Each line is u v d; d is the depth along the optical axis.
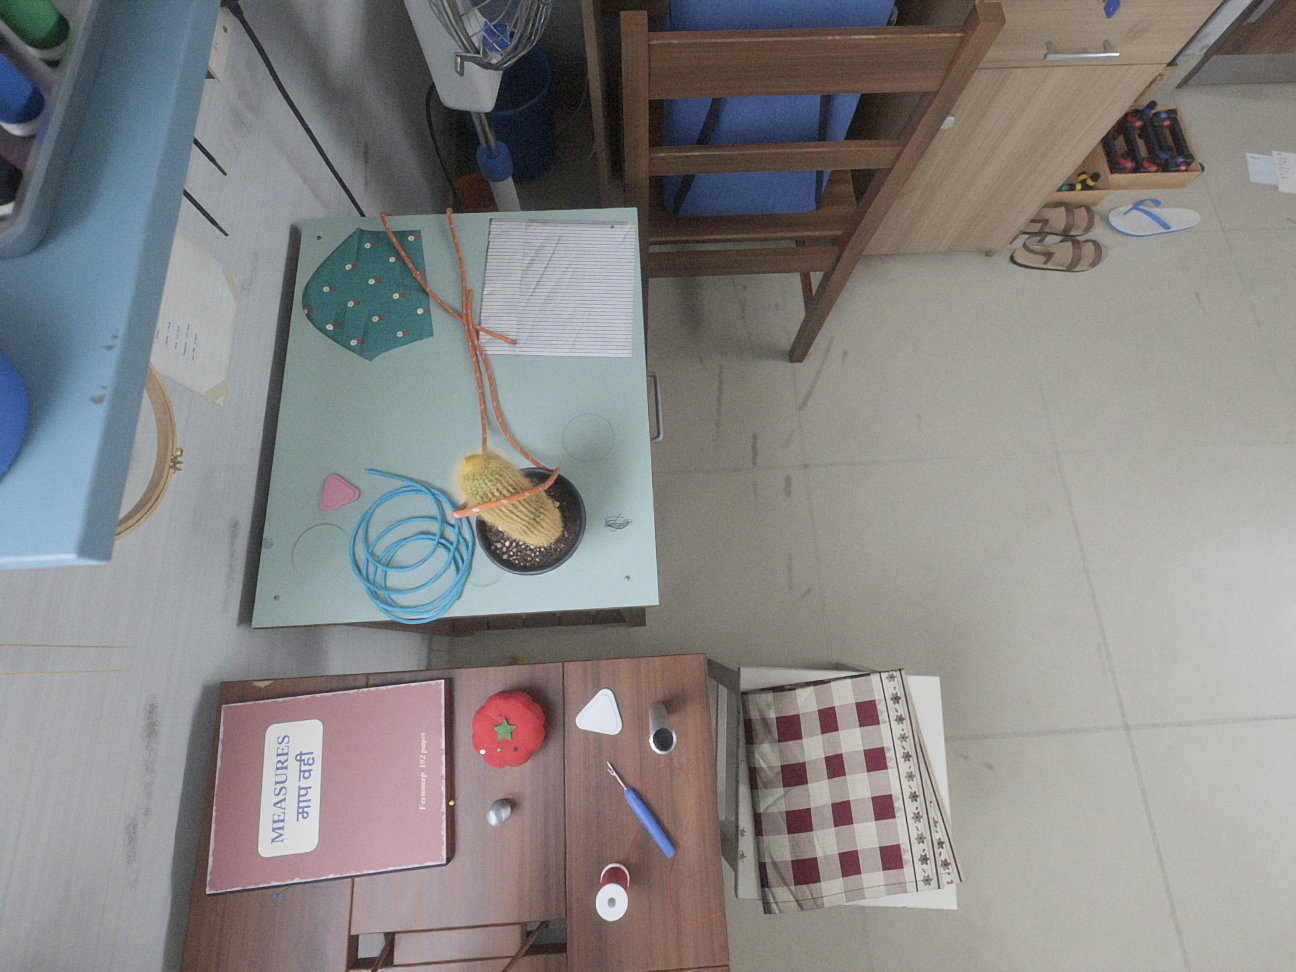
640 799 0.570
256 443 0.704
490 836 0.559
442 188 1.473
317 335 0.743
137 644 0.526
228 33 0.633
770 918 1.198
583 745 0.582
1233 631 1.372
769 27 0.787
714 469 1.457
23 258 0.289
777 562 1.397
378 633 1.000
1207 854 1.244
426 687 0.581
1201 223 1.685
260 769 0.558
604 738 0.584
